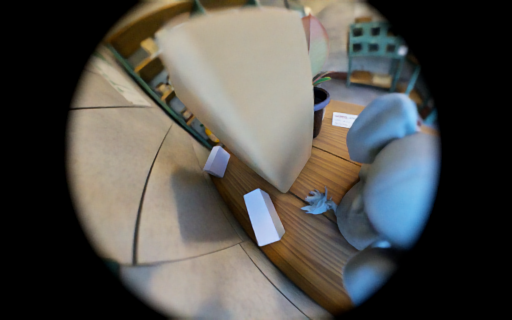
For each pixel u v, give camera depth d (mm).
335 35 956
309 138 157
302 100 90
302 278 82
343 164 169
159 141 222
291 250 124
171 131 397
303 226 143
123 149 86
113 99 103
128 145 101
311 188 180
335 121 235
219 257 84
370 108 62
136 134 139
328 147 210
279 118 75
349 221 77
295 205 175
